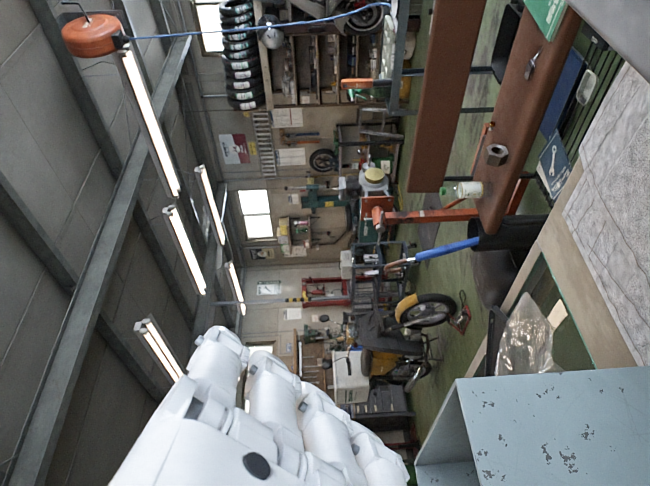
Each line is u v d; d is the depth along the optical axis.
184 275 5.143
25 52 2.422
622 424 0.225
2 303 2.160
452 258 3.904
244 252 7.937
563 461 0.214
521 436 0.222
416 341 4.062
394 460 0.140
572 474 0.210
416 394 5.734
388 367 4.441
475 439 0.221
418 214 2.434
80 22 2.474
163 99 4.076
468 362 3.598
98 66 3.270
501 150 1.675
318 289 7.627
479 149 2.747
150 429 0.082
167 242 4.614
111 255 2.816
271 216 7.353
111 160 3.334
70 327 2.512
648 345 0.355
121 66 2.777
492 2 2.777
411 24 4.597
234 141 6.121
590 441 0.220
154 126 3.190
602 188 0.394
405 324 3.878
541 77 1.385
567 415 0.228
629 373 0.243
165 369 3.467
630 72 0.360
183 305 4.865
